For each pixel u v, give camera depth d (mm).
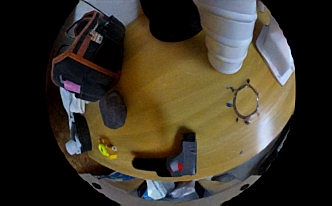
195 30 211
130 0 256
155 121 209
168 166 136
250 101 141
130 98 250
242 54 104
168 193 403
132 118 234
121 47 263
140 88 244
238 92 157
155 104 218
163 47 247
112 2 217
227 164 124
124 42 335
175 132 187
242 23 52
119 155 229
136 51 286
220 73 179
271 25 61
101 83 249
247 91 148
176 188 371
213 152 147
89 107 364
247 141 122
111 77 258
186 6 172
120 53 254
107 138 264
